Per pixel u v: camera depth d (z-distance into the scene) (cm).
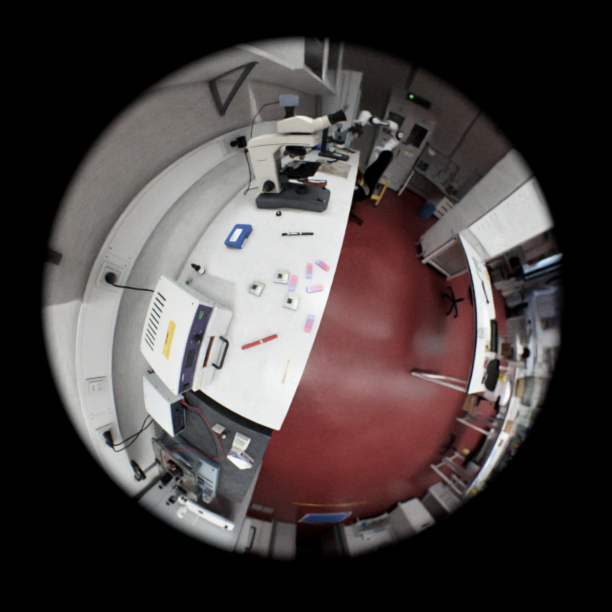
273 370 37.7
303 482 59.3
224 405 33.1
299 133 20.5
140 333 26.9
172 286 25.5
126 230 11.9
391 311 118.0
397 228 148.6
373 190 84.9
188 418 26.8
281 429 87.5
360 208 155.0
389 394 95.7
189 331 23.3
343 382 101.7
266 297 43.6
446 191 99.4
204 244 50.0
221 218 54.2
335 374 103.8
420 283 126.8
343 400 96.7
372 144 123.0
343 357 107.7
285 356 39.0
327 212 54.0
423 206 143.9
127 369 17.3
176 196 24.0
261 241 49.3
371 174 81.1
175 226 34.0
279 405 34.5
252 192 59.7
